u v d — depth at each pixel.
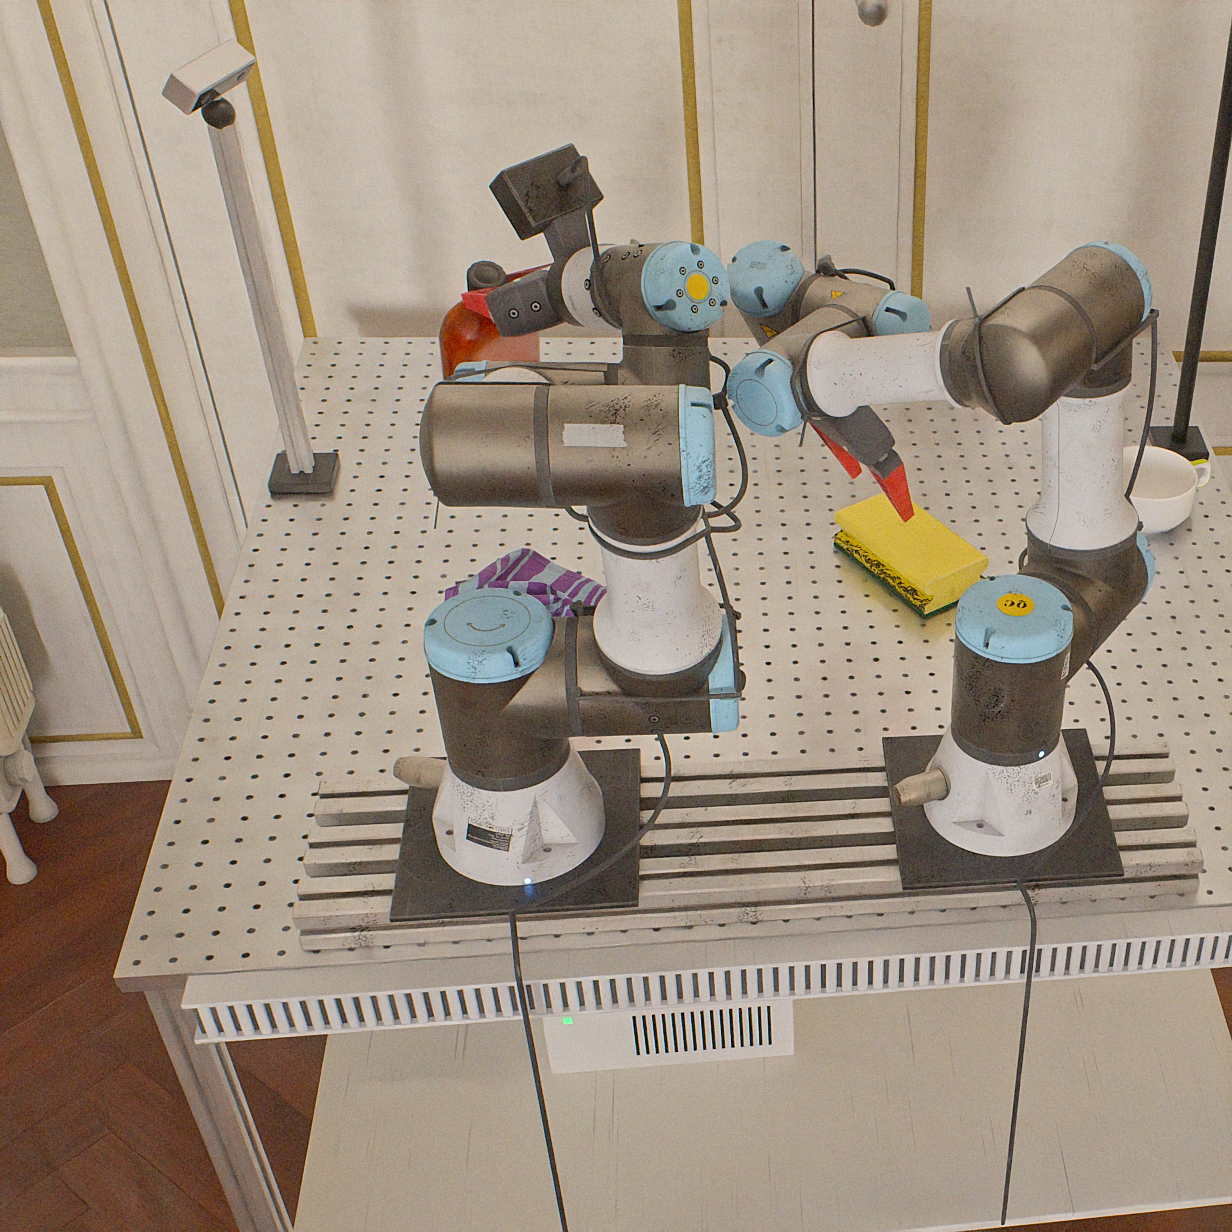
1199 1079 1.972
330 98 1.934
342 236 2.038
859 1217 1.794
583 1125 1.843
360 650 1.603
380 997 1.325
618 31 1.946
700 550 1.770
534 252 2.095
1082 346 1.232
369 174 1.997
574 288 1.322
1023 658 1.314
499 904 1.331
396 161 1.993
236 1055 2.137
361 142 1.972
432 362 1.984
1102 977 2.070
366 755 1.502
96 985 2.194
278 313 1.678
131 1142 2.033
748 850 1.428
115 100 1.884
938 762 1.423
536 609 1.272
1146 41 2.067
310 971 1.327
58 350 2.050
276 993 1.309
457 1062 1.886
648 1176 1.805
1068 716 1.636
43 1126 2.036
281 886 1.383
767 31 1.974
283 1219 1.575
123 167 1.928
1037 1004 2.029
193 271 2.029
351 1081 1.854
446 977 1.336
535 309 1.360
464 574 1.702
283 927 1.353
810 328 1.340
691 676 1.259
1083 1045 1.991
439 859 1.359
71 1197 1.972
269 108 1.931
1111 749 1.427
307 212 2.017
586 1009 1.377
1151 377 1.367
